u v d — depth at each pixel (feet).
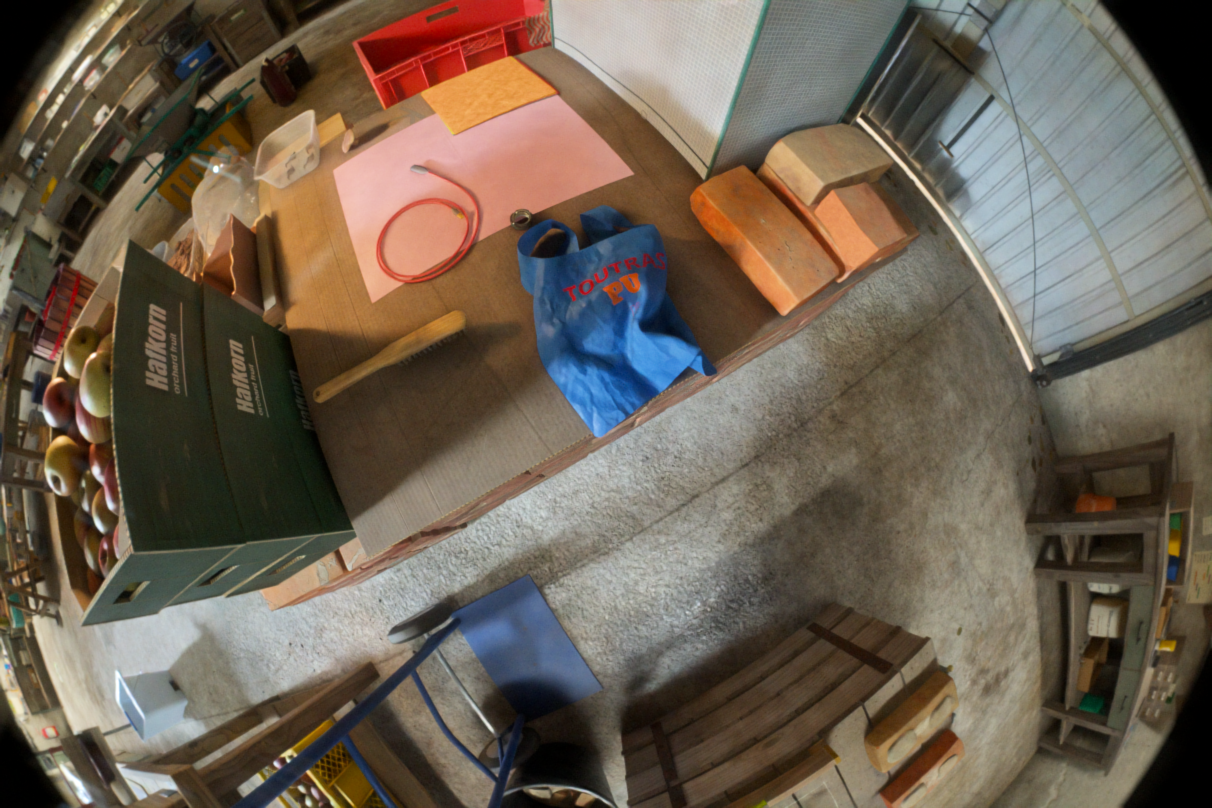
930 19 2.118
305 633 3.220
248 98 3.547
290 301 1.897
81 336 0.625
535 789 2.771
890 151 4.563
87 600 0.513
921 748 1.732
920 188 4.433
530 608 3.346
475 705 2.859
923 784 1.454
